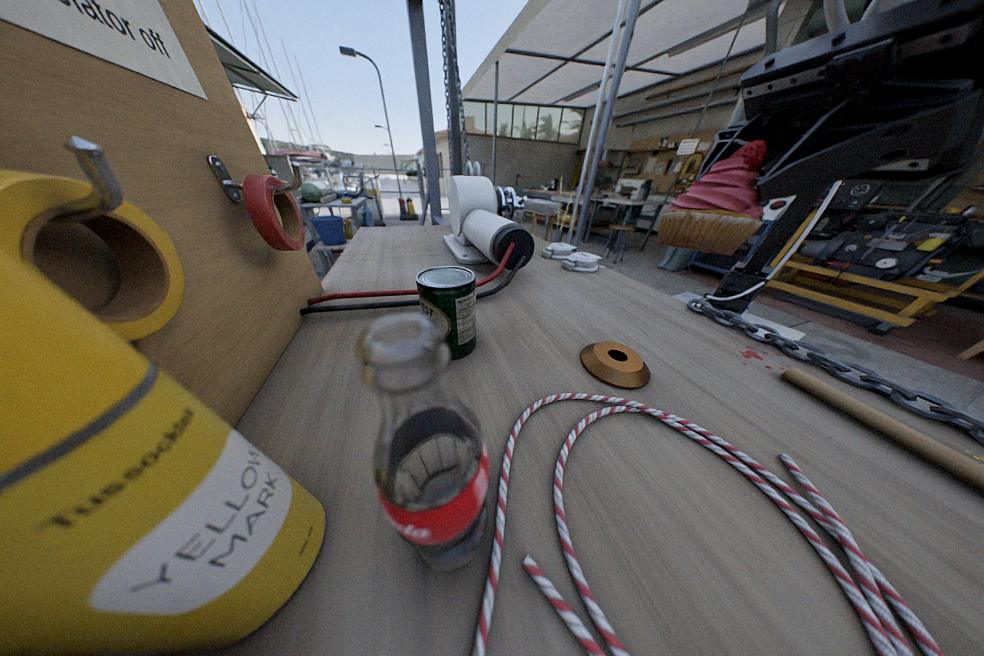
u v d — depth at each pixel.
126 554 0.066
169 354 0.166
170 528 0.074
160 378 0.076
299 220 0.311
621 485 0.180
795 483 0.185
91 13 0.155
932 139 0.111
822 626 0.125
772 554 0.148
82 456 0.057
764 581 0.138
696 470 0.191
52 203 0.102
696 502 0.171
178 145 0.202
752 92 0.172
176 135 0.201
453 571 0.138
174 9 0.223
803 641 0.120
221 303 0.217
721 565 0.143
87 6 0.153
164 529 0.072
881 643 0.117
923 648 0.118
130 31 0.178
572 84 4.942
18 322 0.050
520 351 0.316
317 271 2.665
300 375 0.266
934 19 0.099
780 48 1.929
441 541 0.094
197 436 0.082
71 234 0.128
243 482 0.096
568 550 0.142
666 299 0.474
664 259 3.032
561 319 0.392
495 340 0.335
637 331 0.368
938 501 0.177
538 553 0.145
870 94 0.123
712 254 2.865
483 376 0.274
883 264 1.819
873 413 0.224
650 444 0.209
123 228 0.131
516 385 0.263
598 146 2.034
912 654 0.115
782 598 0.133
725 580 0.138
